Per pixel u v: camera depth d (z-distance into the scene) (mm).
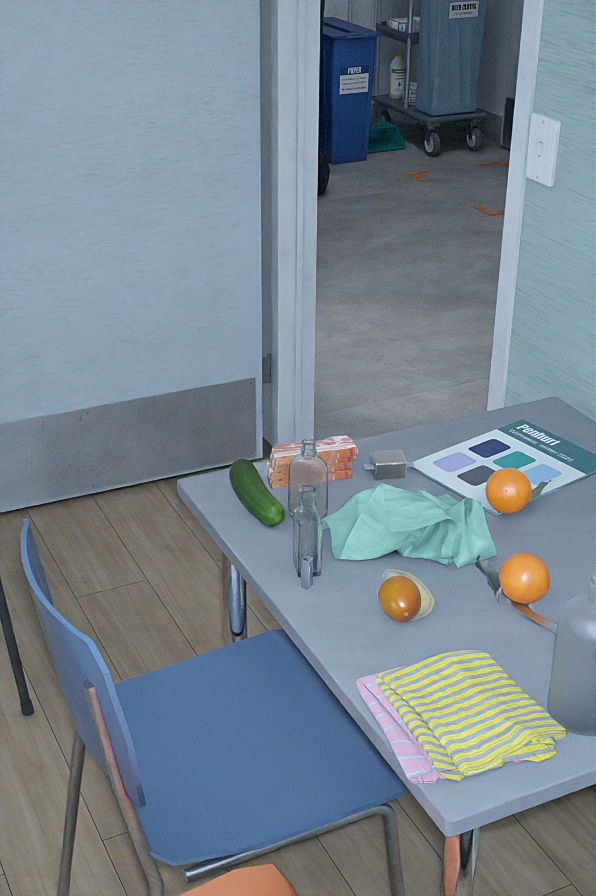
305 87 3153
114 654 2776
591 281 2155
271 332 3495
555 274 2244
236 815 1728
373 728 1461
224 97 3056
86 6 2825
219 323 3324
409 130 7037
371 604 1679
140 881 2205
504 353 2429
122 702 1927
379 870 2231
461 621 1647
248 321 3359
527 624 1642
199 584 3021
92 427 3297
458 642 1606
